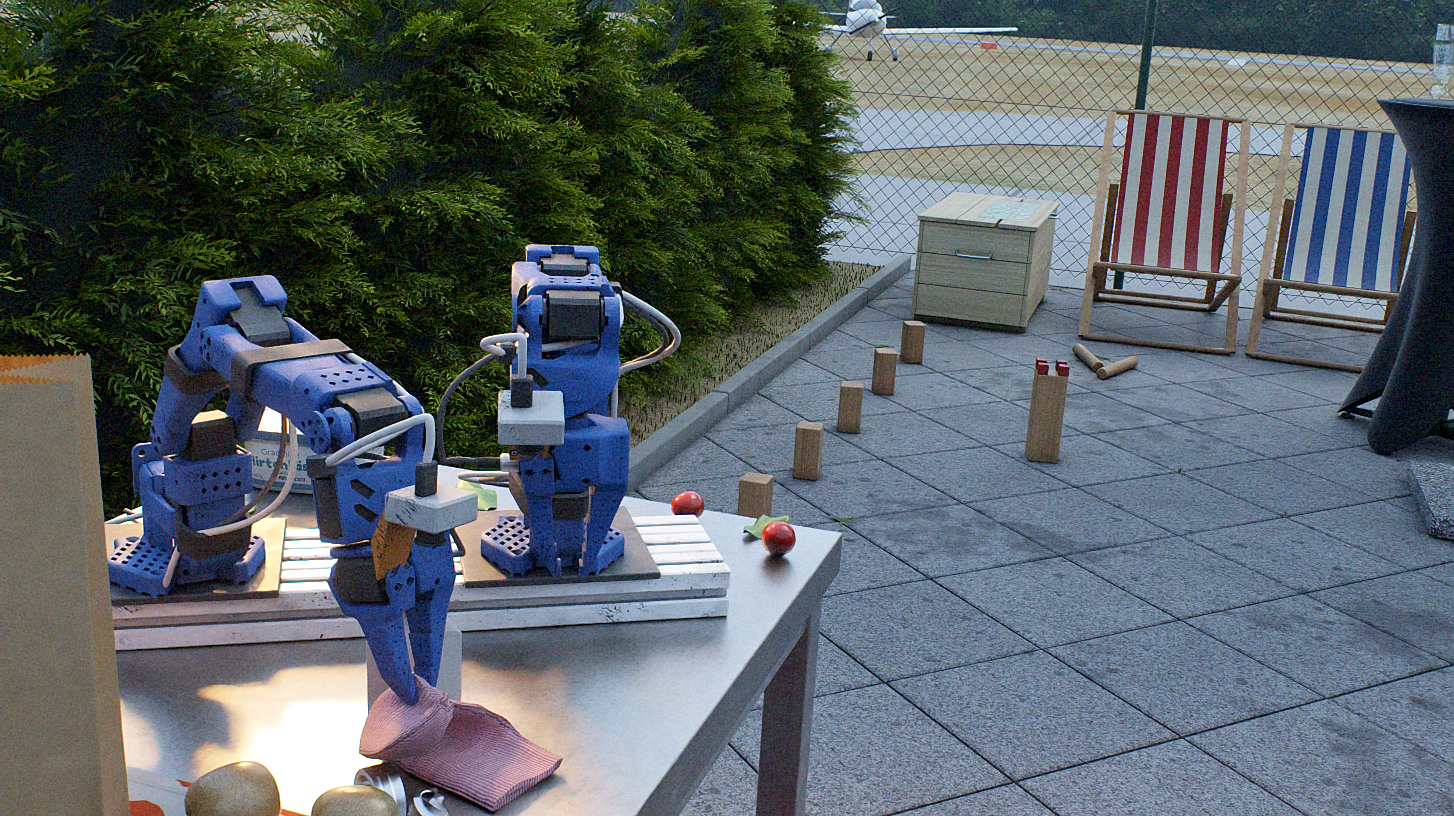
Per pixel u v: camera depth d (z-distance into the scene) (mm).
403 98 3180
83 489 711
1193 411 4867
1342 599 3304
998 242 5805
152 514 1011
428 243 3247
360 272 3111
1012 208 6251
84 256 2295
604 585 1075
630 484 3739
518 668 1005
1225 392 5148
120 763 773
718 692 987
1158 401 4970
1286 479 4176
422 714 804
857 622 3030
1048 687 2782
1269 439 4580
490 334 3739
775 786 1334
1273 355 5676
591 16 4272
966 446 4318
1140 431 4589
